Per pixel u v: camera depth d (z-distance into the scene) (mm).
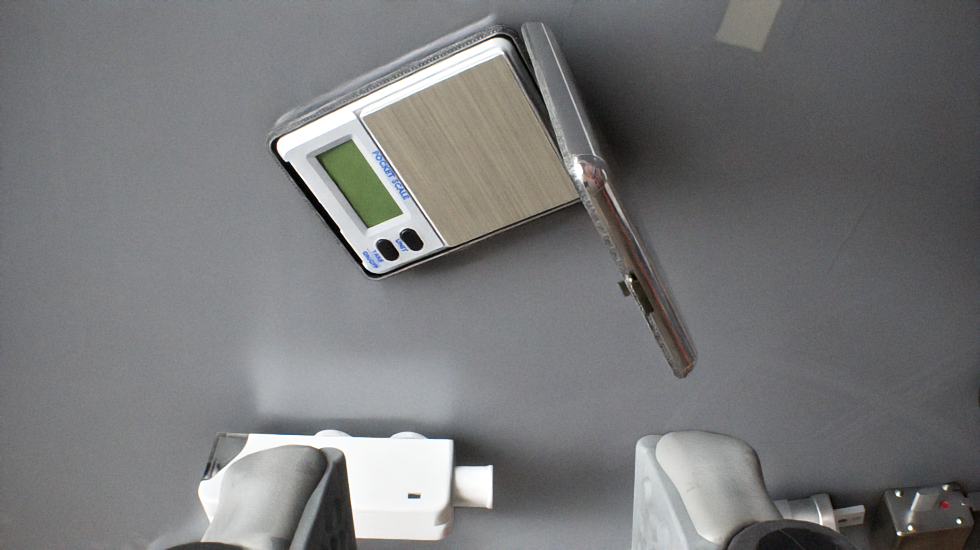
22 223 321
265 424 399
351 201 304
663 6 268
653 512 89
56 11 264
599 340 364
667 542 81
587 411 393
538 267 338
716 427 402
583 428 401
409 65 273
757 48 277
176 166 305
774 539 73
